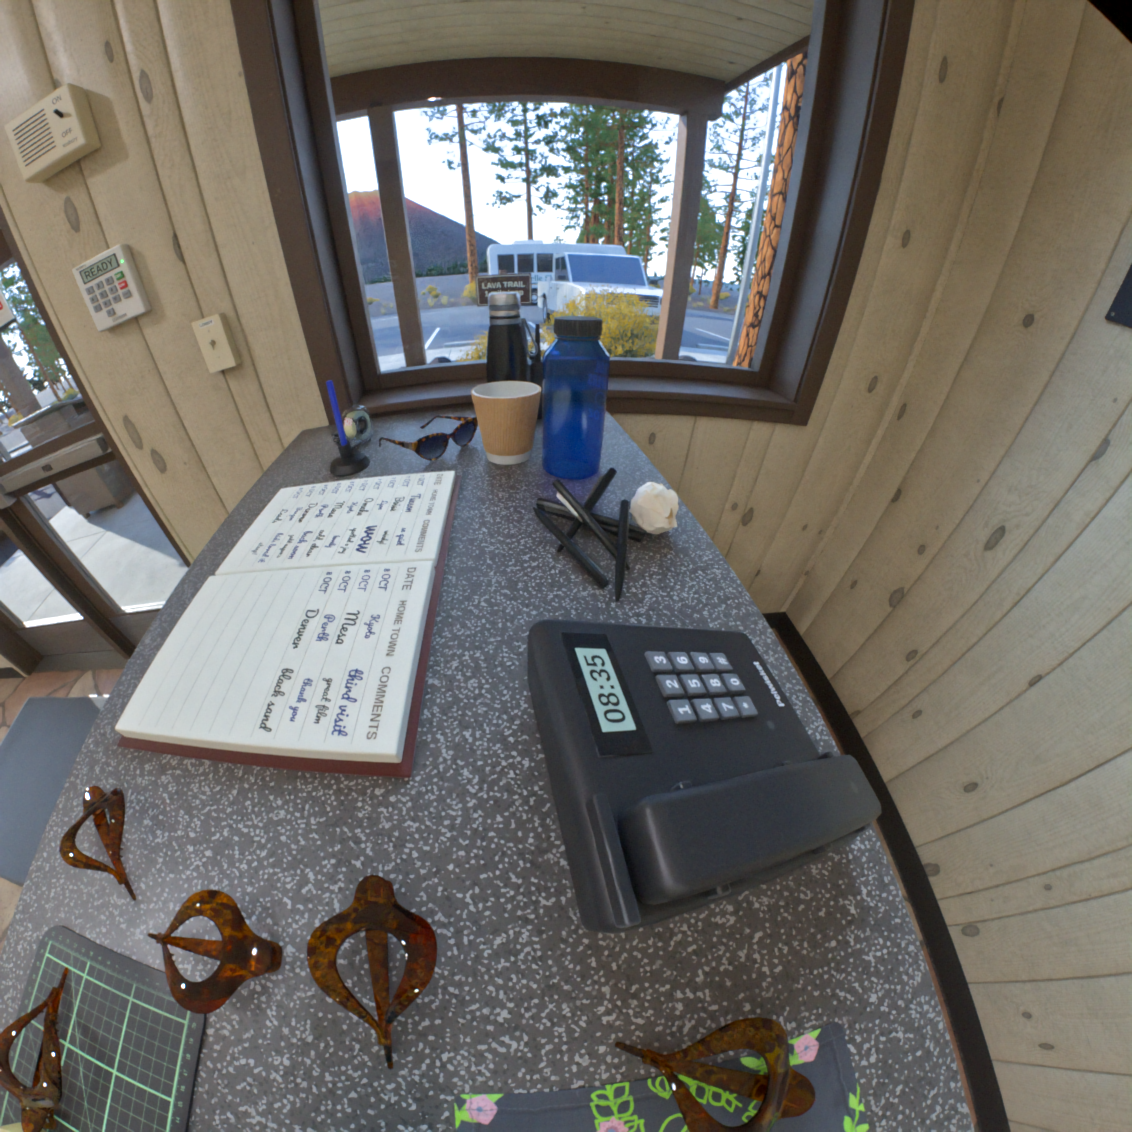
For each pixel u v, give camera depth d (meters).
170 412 0.730
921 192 0.369
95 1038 0.124
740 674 0.268
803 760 0.222
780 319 0.732
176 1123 0.103
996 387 0.476
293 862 0.222
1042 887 0.390
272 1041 0.146
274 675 0.304
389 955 0.185
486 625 0.357
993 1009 0.395
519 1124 0.121
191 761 0.270
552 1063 0.143
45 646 1.531
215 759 0.269
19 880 0.817
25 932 0.159
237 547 0.450
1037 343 0.356
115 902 0.189
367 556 0.412
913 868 0.753
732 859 0.133
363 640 0.326
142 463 0.810
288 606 0.361
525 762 0.267
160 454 0.803
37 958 0.148
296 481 0.603
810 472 0.948
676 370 0.860
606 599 0.371
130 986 0.152
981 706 0.616
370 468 0.607
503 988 0.172
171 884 0.204
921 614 0.798
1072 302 0.259
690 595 0.370
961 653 0.676
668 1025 0.150
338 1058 0.144
